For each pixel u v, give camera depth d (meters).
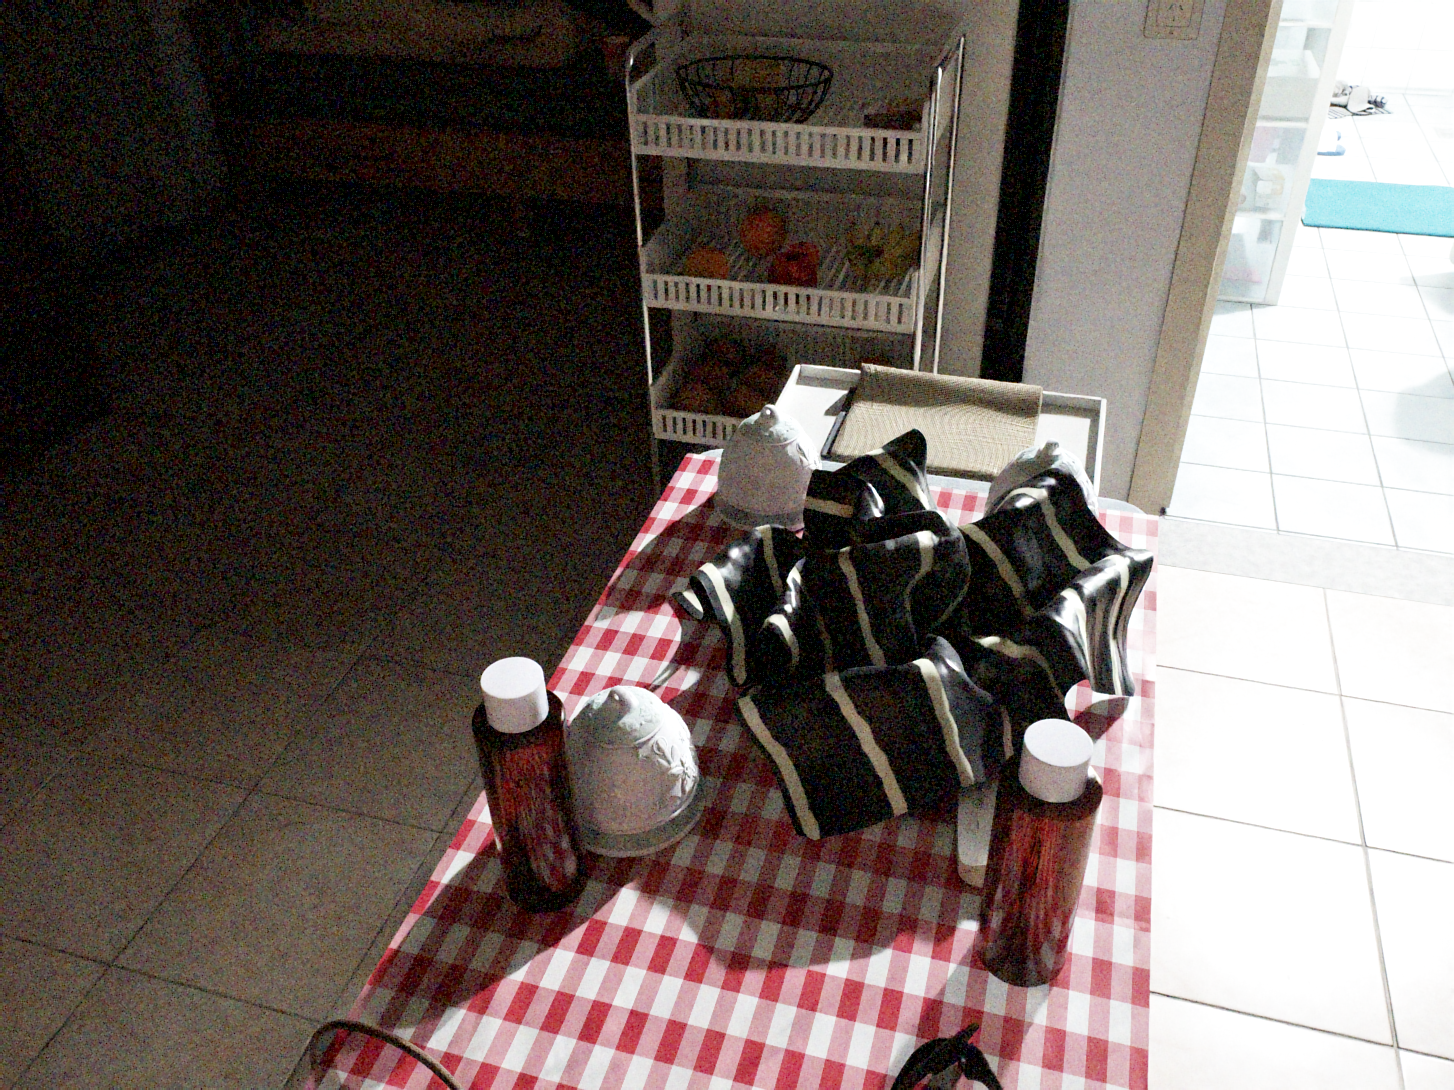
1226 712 1.875
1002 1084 0.493
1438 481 2.374
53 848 1.718
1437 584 2.115
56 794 1.802
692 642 0.721
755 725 0.620
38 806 1.783
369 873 1.668
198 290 3.277
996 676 0.636
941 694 0.590
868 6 1.840
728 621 0.670
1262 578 2.142
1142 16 1.688
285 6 3.899
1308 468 2.424
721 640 0.722
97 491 2.475
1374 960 1.515
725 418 1.942
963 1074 0.483
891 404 0.972
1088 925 0.554
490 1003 0.530
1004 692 0.642
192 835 1.731
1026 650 0.629
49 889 1.660
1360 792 1.737
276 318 3.121
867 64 1.836
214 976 1.542
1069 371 2.020
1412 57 4.339
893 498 0.744
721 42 1.878
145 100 3.438
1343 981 1.493
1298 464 2.437
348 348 2.971
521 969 0.543
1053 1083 0.493
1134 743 0.645
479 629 2.086
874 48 1.818
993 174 1.930
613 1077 0.500
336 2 3.494
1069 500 0.701
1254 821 1.700
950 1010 0.521
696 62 1.840
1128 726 0.656
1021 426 0.944
